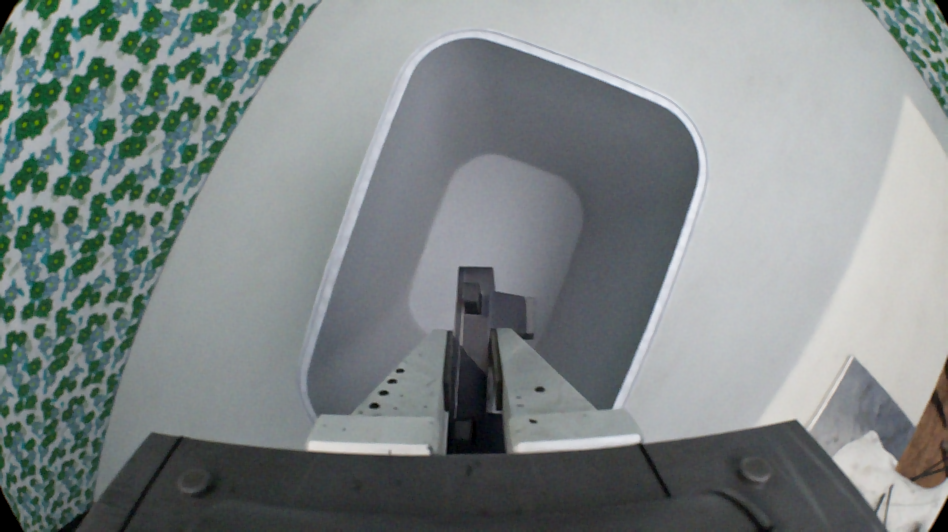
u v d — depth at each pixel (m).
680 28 0.550
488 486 0.066
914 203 0.543
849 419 0.554
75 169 0.341
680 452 0.071
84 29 0.257
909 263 0.549
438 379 0.115
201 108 0.488
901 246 0.549
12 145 0.237
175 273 0.594
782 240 0.559
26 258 0.315
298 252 0.584
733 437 0.072
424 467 0.070
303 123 0.576
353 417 0.090
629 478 0.066
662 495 0.061
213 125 0.531
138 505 0.054
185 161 0.518
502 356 0.129
